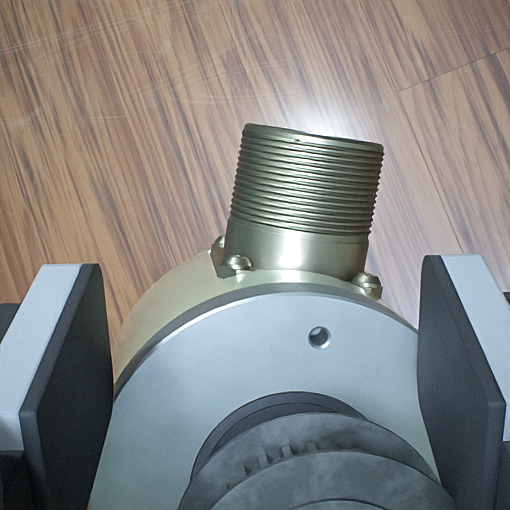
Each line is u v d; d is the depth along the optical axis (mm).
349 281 147
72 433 99
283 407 127
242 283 134
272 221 144
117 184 1102
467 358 91
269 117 1073
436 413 109
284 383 126
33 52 1147
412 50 1049
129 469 126
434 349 110
